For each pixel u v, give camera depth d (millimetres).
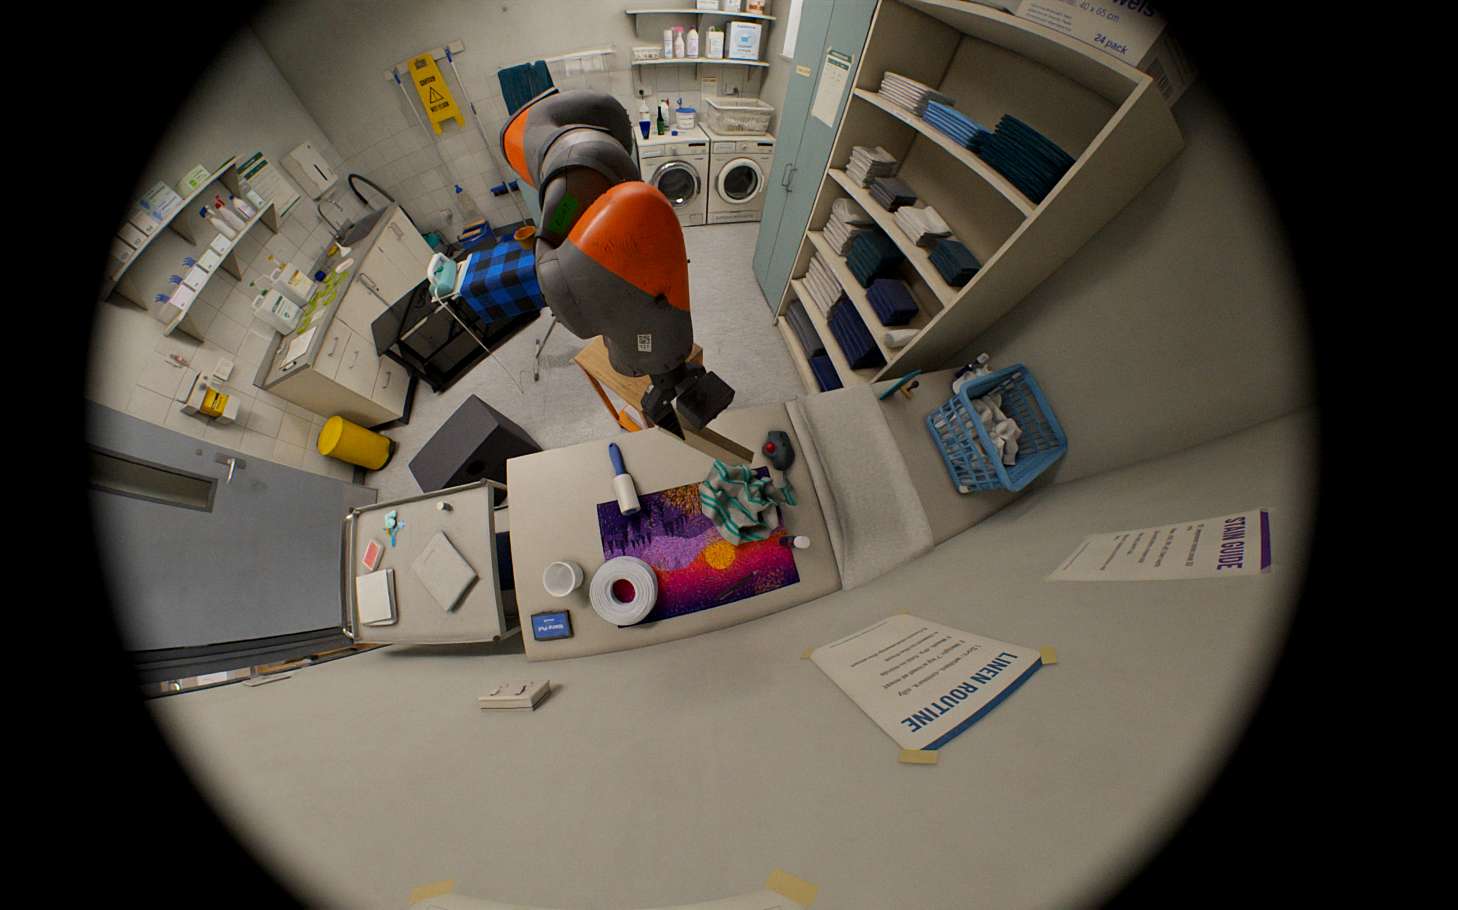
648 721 322
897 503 779
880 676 292
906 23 458
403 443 1675
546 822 146
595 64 1264
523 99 1294
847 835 109
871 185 927
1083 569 264
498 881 79
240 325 679
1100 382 546
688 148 1855
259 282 759
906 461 850
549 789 191
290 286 913
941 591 460
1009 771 98
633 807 171
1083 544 320
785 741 234
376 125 1108
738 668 441
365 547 659
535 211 2084
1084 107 288
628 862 112
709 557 729
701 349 1123
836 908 60
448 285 1073
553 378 1909
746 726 277
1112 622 153
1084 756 71
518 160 307
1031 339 757
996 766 108
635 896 84
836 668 349
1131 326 419
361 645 1142
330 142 989
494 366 1930
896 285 1095
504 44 1060
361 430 1394
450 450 1176
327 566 1010
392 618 581
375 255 1360
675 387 387
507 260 1170
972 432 784
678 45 1339
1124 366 463
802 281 1703
